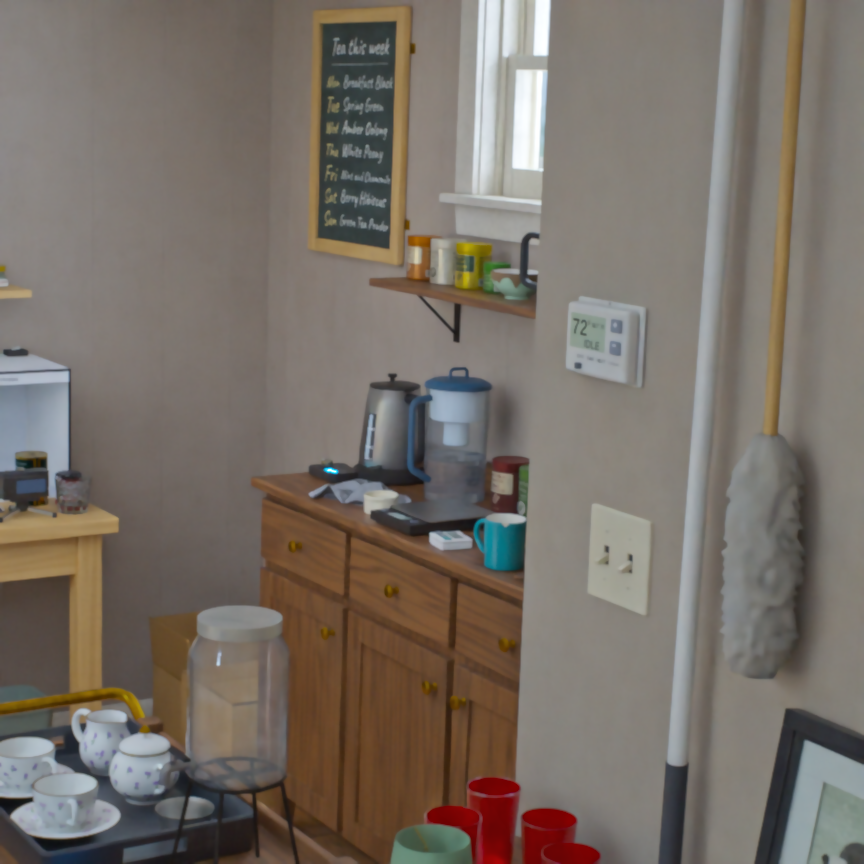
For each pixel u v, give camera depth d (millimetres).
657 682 2200
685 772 2113
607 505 2261
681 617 2081
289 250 5061
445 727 3706
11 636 4948
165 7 4884
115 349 4969
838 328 1909
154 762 2649
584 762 2336
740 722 2078
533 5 4200
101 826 2530
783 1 1946
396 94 4487
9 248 4768
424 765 3796
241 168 5078
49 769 2683
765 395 1934
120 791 2656
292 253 5045
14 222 4764
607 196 2222
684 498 2136
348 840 4077
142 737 2676
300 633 4226
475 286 4106
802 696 1990
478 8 4177
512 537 3522
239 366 5175
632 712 2245
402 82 4464
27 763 2650
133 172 4913
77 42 4773
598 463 2271
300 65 4938
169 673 4991
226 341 5141
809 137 1927
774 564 1926
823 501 1943
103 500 5024
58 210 4821
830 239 1910
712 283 2005
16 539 4272
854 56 1865
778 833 1970
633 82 2166
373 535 3865
